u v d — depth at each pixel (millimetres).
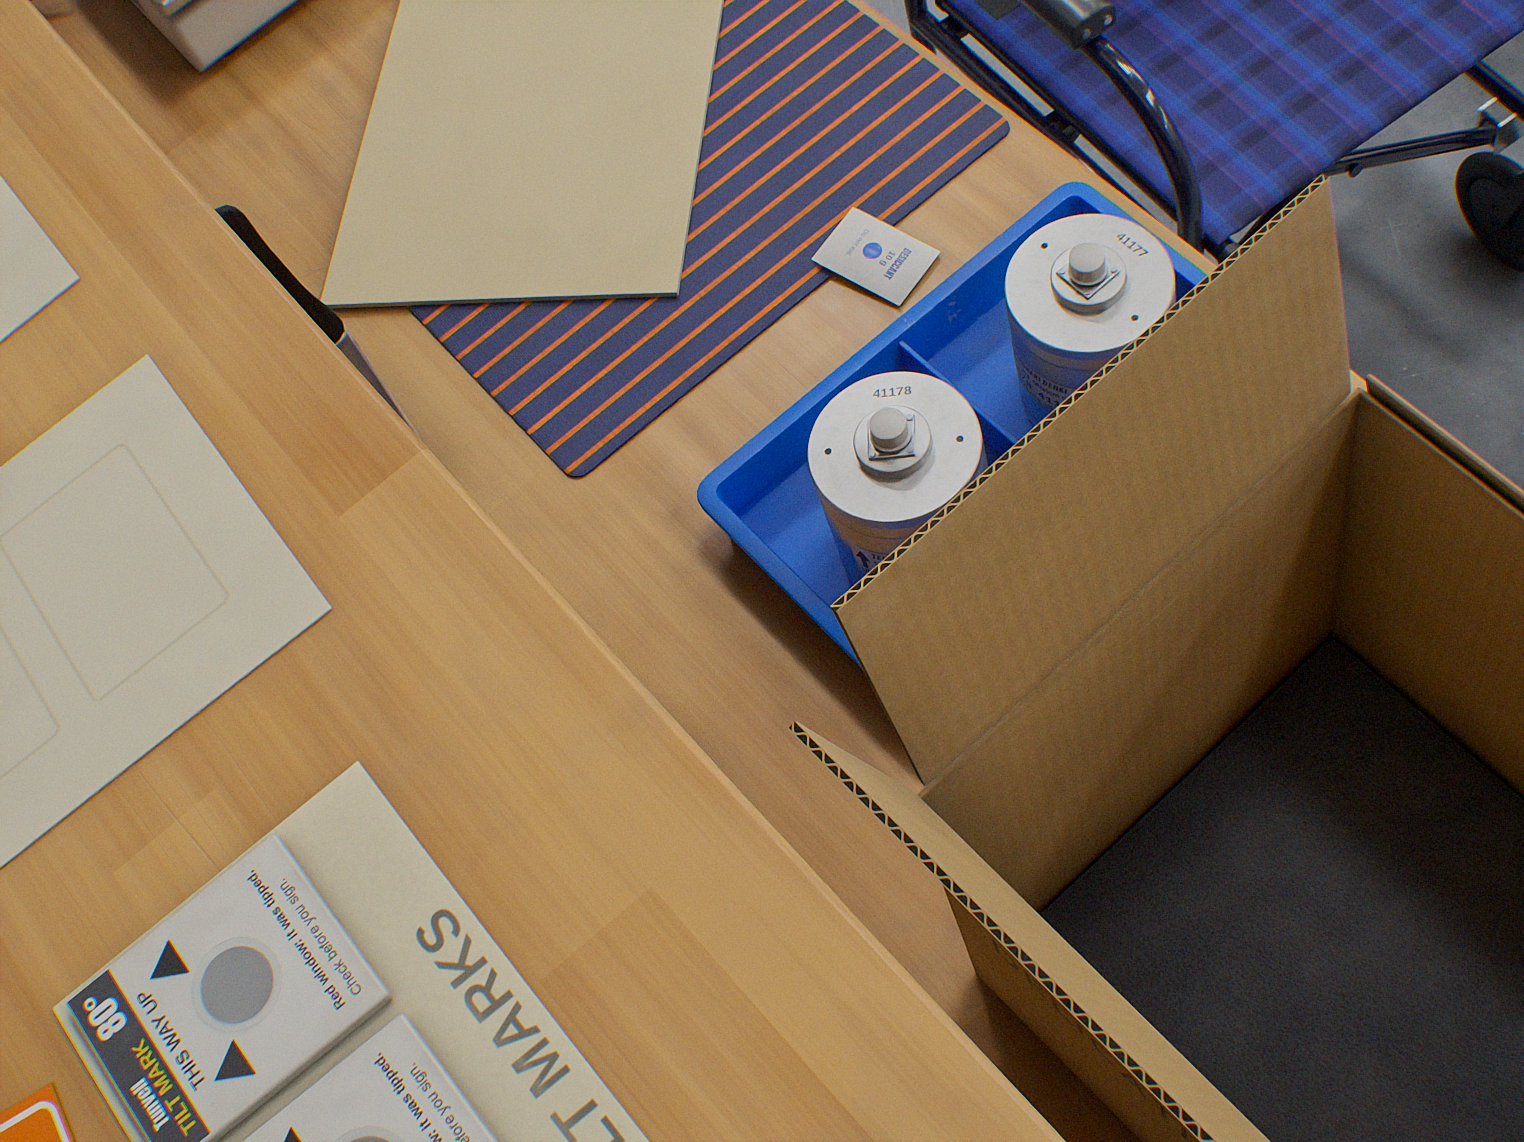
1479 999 902
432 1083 488
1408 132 2248
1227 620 883
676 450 1168
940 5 1840
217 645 569
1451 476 793
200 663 567
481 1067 493
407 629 559
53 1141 507
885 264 1189
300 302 1186
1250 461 782
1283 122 1678
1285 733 984
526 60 1331
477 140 1306
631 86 1300
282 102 1373
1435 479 806
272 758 548
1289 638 966
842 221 1211
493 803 528
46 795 557
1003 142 1225
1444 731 978
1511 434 2044
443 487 579
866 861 1026
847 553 1053
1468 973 909
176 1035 507
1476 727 943
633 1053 488
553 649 546
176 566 585
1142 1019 686
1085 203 1144
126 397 620
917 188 1219
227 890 524
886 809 629
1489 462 2034
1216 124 1691
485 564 564
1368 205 2212
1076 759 866
